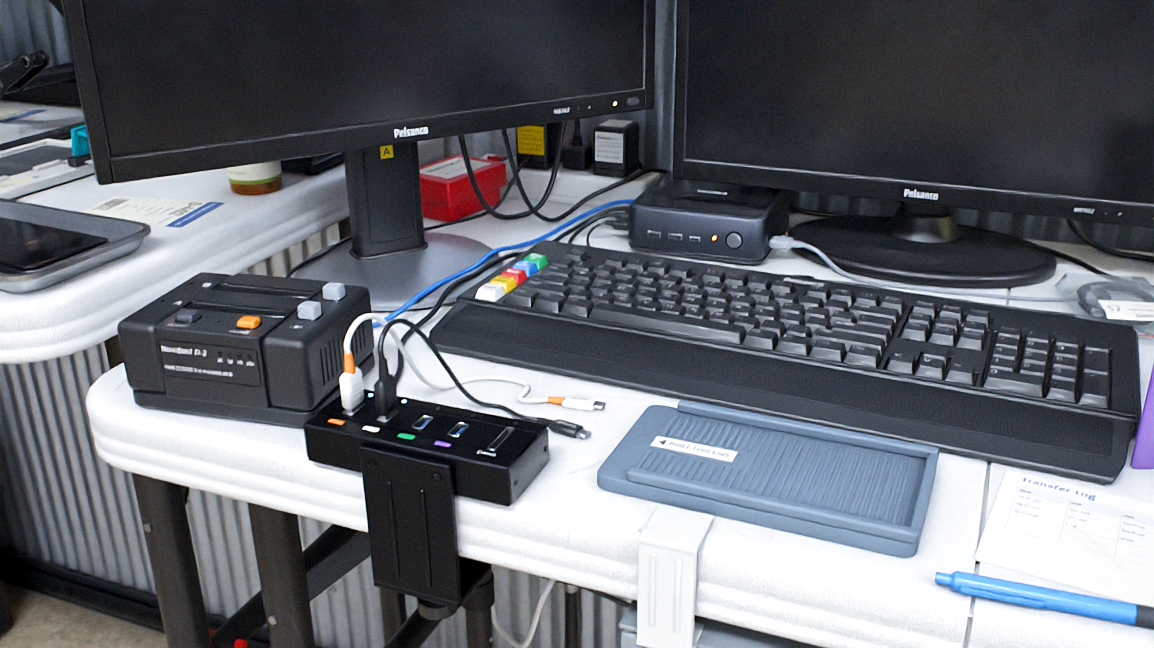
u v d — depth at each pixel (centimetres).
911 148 89.9
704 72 94.4
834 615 53.9
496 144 122.0
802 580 53.8
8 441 180.7
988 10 83.6
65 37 141.7
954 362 70.0
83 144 98.9
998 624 50.5
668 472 60.4
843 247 94.9
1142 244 99.7
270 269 142.3
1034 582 52.6
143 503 90.5
